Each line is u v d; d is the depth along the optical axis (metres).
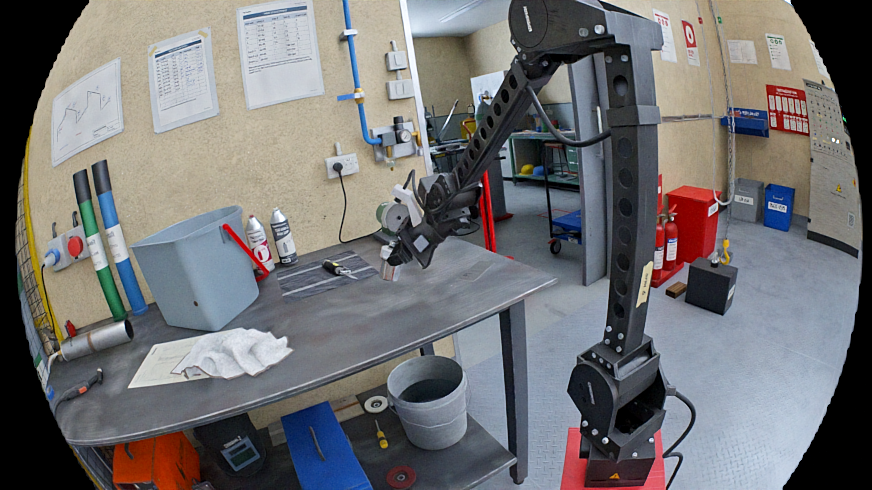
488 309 0.790
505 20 5.799
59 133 0.743
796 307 1.552
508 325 0.924
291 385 0.614
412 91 1.414
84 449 0.687
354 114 1.358
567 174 5.298
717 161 3.139
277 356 0.705
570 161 4.829
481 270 0.984
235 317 0.908
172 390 0.597
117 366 0.674
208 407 0.552
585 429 0.393
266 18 1.096
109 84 0.842
